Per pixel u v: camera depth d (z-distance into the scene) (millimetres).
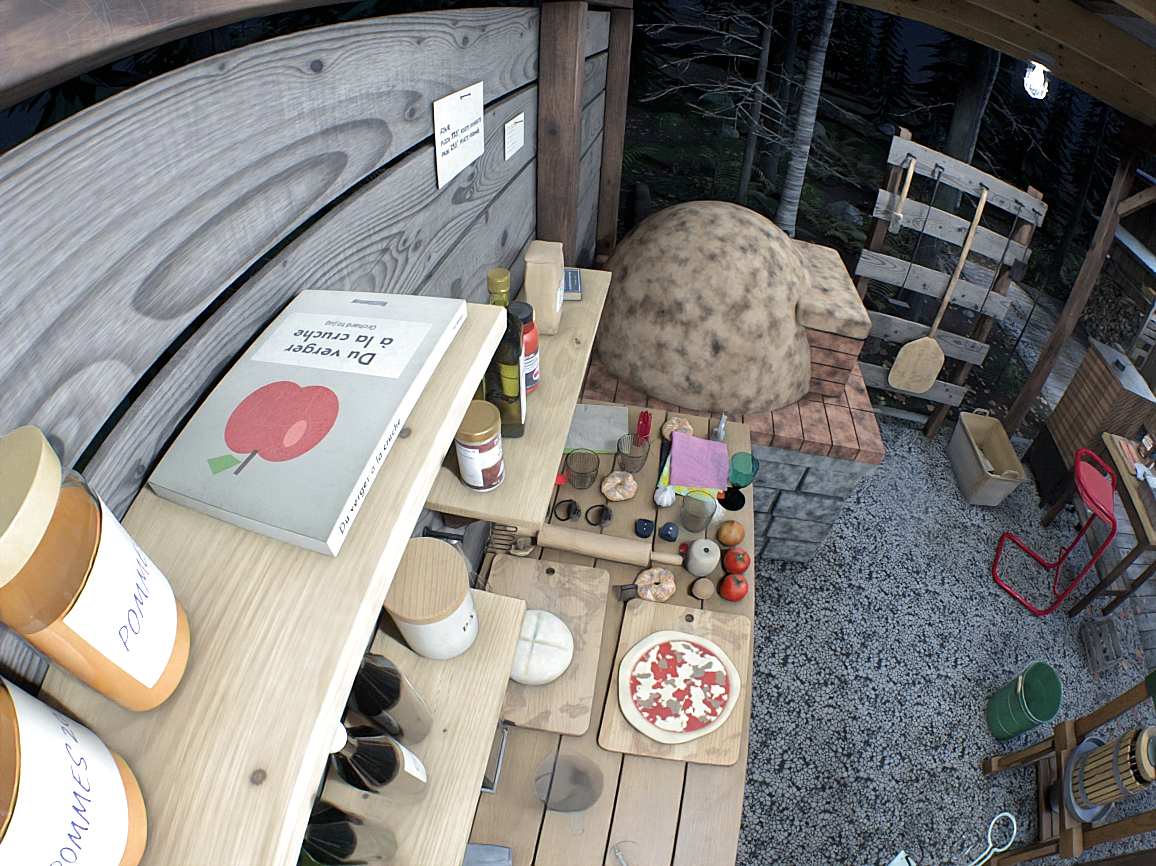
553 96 1029
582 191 1888
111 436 244
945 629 1983
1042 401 3299
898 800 1448
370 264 550
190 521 251
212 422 287
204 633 206
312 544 242
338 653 212
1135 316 3402
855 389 1953
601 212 2414
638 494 1414
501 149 899
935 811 1376
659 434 1571
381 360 332
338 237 472
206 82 231
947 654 1891
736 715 989
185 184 253
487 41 687
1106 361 1879
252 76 273
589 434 1552
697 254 1670
